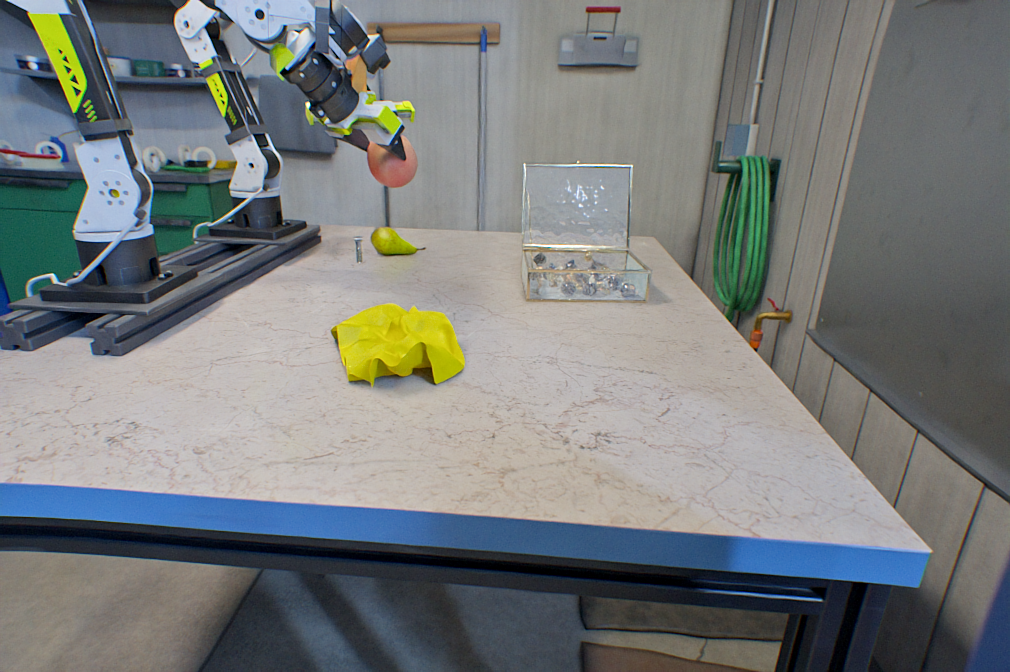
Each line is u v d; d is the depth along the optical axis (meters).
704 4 2.640
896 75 1.378
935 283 1.201
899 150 1.345
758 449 0.554
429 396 0.640
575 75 2.786
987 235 1.080
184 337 0.790
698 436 0.574
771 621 1.490
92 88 0.722
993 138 1.090
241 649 1.392
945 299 1.170
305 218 3.144
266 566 0.504
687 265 3.050
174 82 2.731
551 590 0.486
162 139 3.065
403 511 0.460
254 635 1.430
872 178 1.447
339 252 1.277
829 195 1.666
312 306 0.925
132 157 0.793
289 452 0.532
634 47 2.707
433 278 1.097
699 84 2.754
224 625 1.456
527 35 2.746
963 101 1.167
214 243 1.143
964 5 1.205
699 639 1.447
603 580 0.480
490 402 0.630
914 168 1.289
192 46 1.097
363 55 0.826
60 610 1.497
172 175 2.583
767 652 1.416
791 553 0.441
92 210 0.765
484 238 1.457
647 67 2.748
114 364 0.704
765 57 2.210
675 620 1.487
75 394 0.630
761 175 2.014
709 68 2.727
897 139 1.355
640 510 0.465
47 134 2.960
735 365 0.739
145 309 0.750
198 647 1.395
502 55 2.784
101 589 1.557
